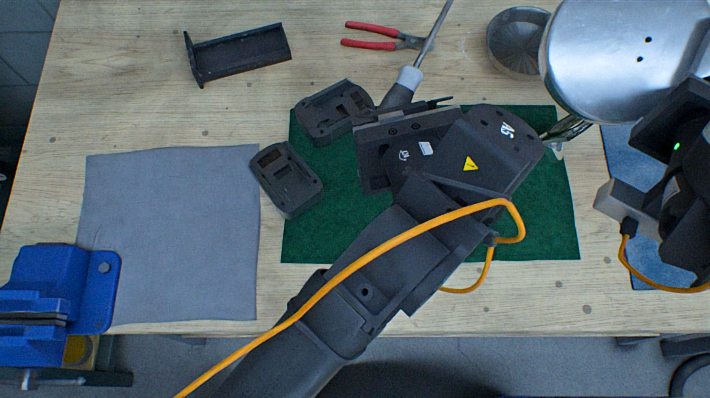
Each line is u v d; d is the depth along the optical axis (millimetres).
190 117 899
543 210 813
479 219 355
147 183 854
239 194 841
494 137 340
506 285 775
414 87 547
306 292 340
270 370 339
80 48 961
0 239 826
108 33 972
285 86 917
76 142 887
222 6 988
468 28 952
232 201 838
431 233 367
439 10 969
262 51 930
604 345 1595
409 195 367
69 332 754
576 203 820
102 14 989
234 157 866
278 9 981
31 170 870
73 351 1413
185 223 826
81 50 959
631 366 1570
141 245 815
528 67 903
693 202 342
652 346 1590
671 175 392
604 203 450
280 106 902
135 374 1604
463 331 759
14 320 652
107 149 881
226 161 864
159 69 938
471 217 345
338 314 331
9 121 1466
